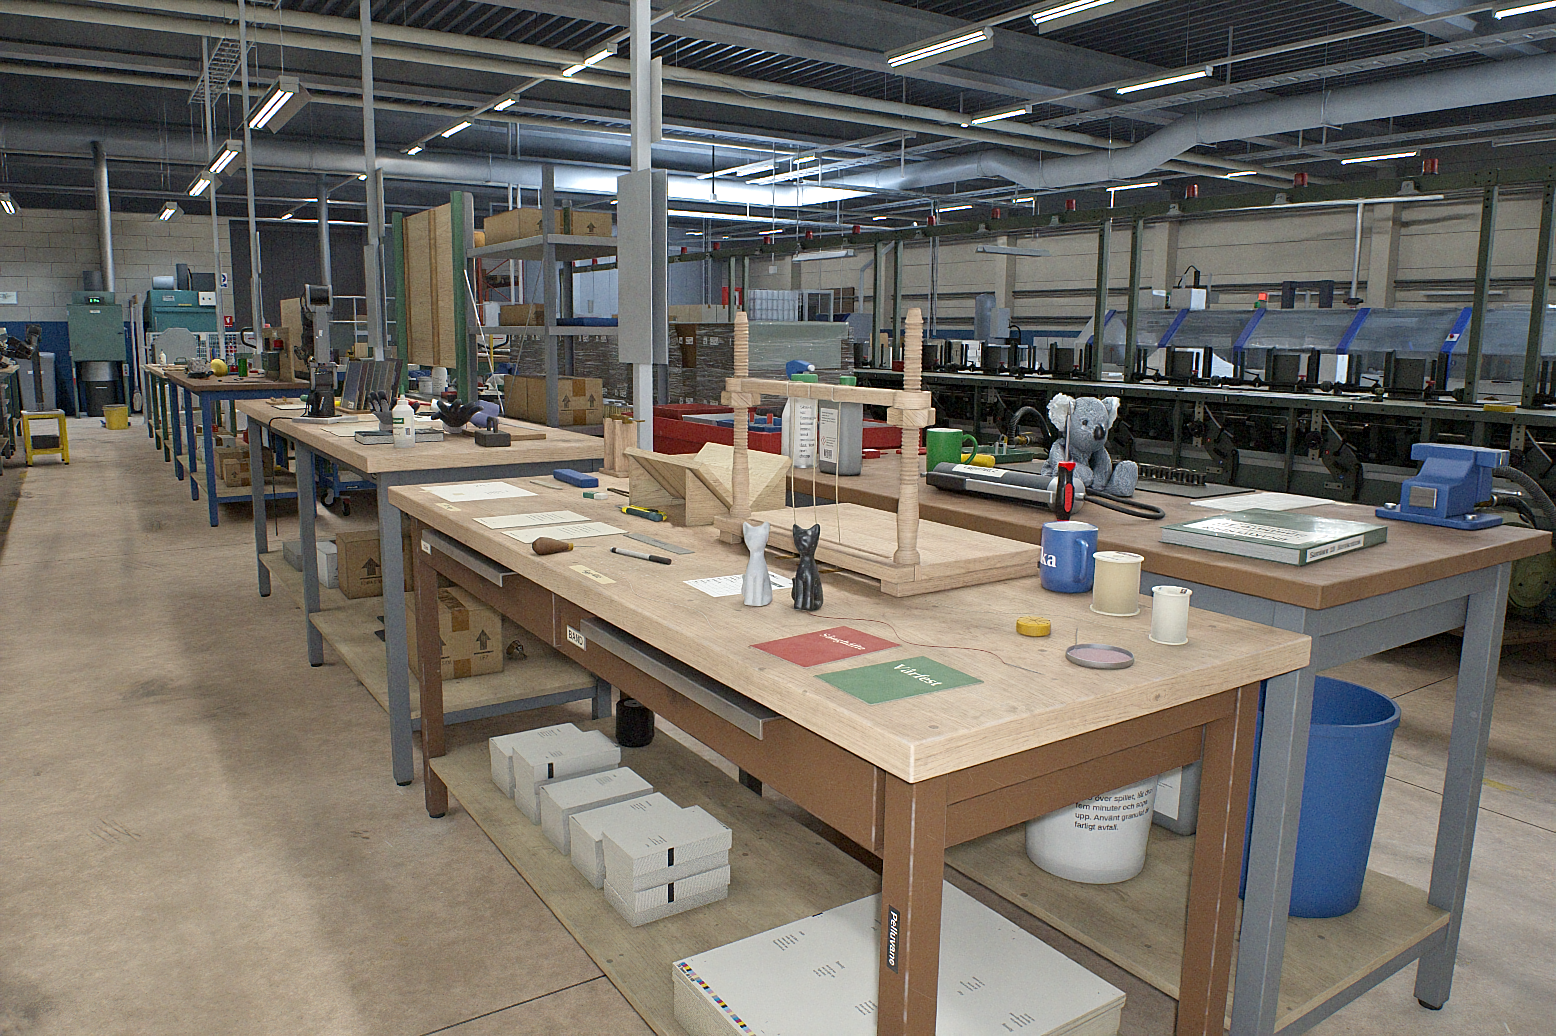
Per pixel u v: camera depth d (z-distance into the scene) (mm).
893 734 991
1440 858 1836
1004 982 1554
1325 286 15395
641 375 2882
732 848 2150
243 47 8271
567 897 1954
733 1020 1464
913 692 1100
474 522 2057
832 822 1154
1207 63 11671
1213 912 1378
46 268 14224
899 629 1341
